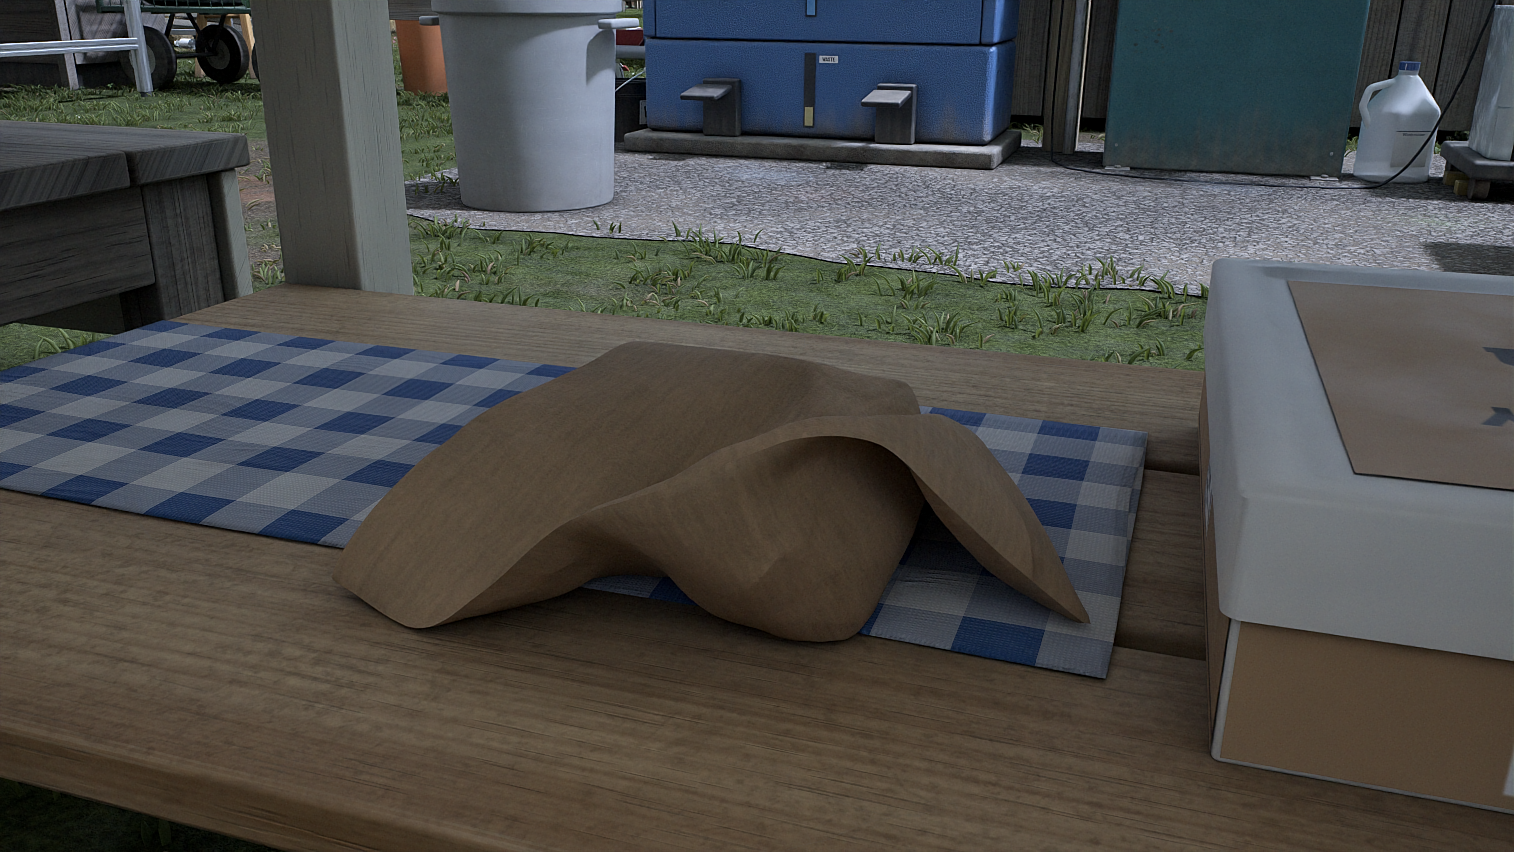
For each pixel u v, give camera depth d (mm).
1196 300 1853
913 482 378
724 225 2389
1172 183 2922
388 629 375
